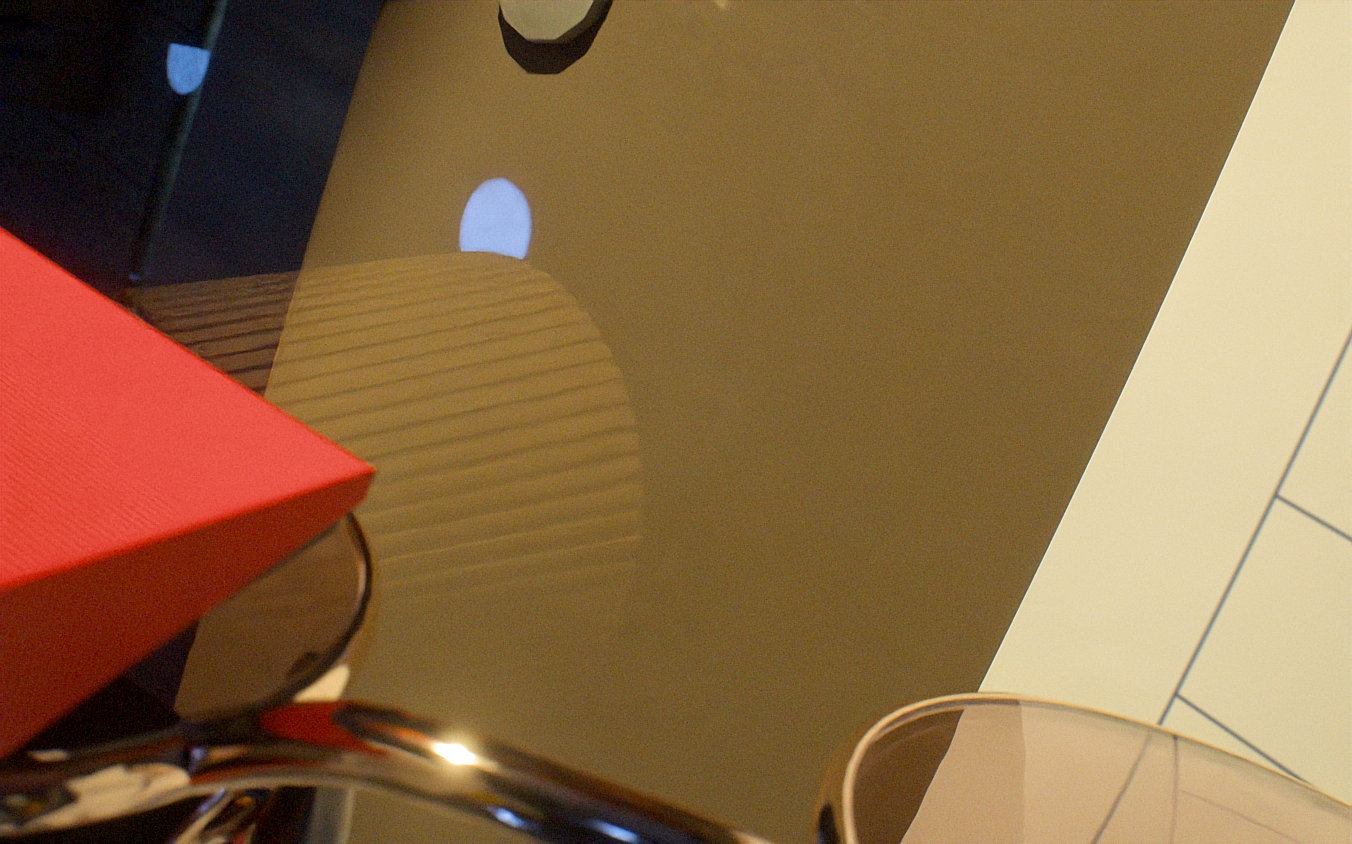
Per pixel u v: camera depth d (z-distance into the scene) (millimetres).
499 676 175
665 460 165
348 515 66
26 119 1861
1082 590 113
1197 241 113
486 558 180
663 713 159
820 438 152
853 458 149
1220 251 111
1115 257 136
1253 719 103
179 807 54
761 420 158
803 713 147
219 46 1583
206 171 1556
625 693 162
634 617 164
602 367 174
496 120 193
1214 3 134
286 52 1497
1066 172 140
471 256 192
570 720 167
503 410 183
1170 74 135
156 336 57
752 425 158
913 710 66
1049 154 142
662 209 172
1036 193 142
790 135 162
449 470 187
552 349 179
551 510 175
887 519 146
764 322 160
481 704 176
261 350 1435
